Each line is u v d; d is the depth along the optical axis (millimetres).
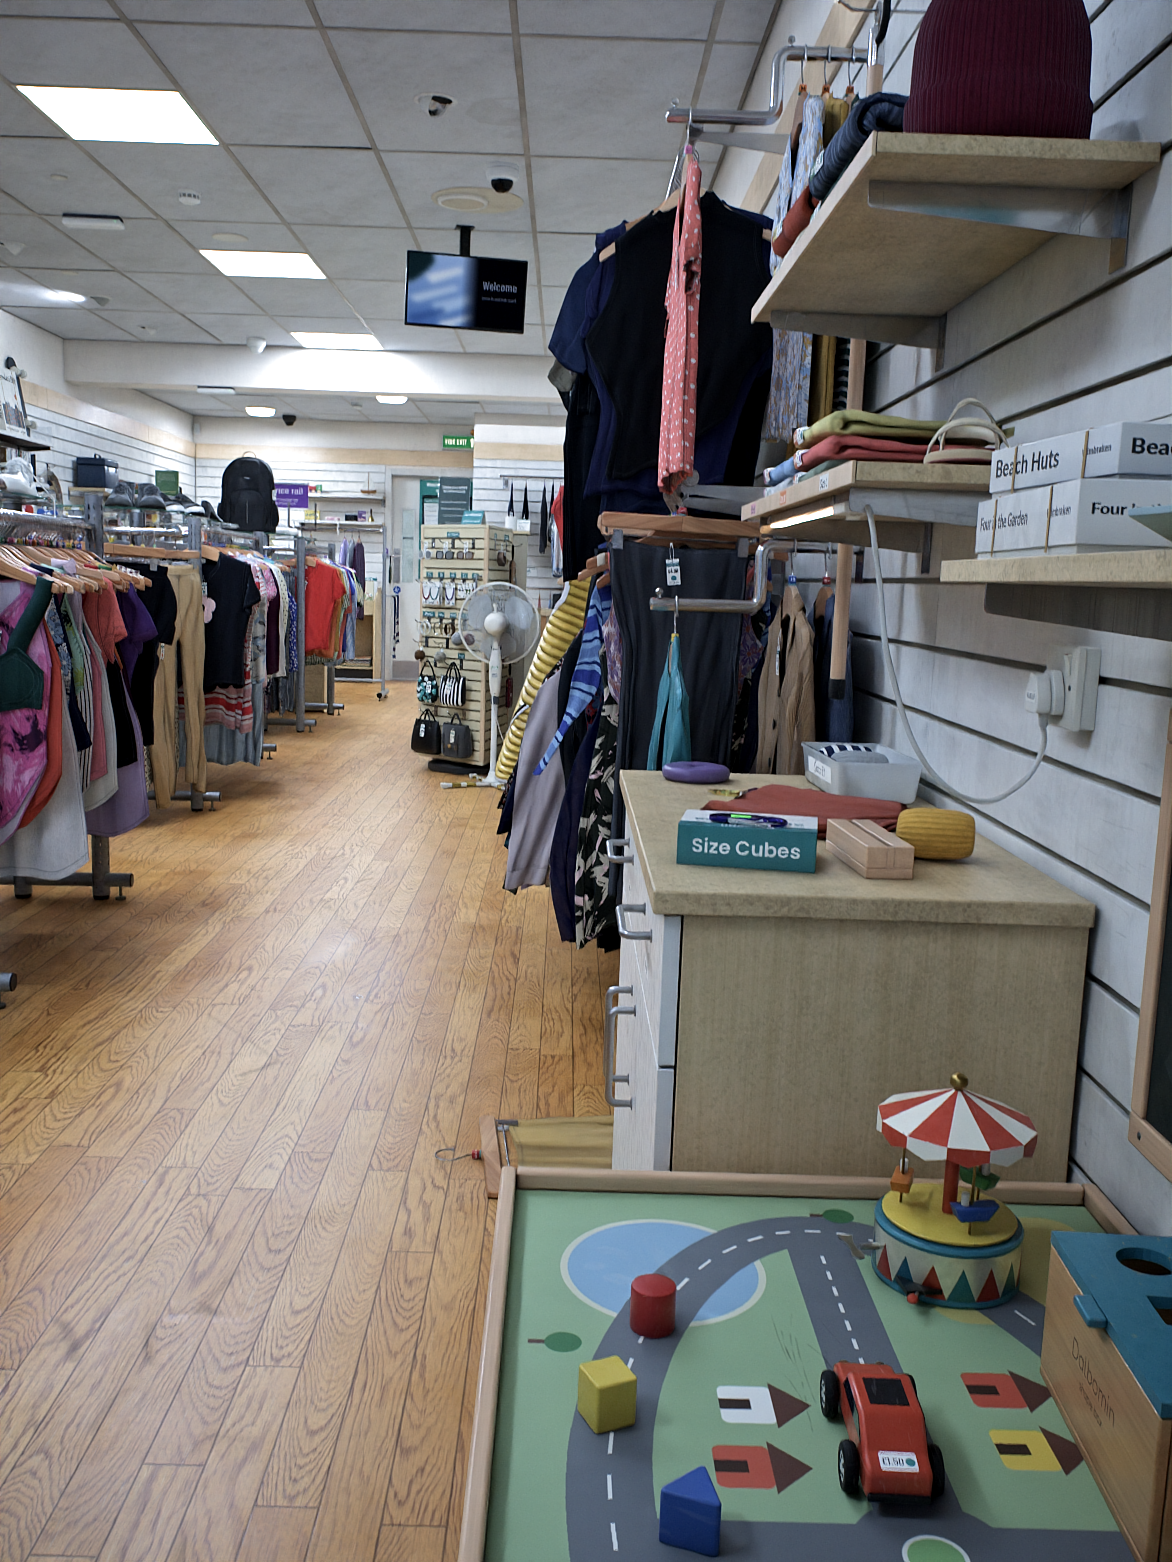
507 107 4830
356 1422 1749
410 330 9300
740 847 1468
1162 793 1196
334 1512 1580
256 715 6612
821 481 1464
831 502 1520
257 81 4664
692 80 4510
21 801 3362
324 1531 1548
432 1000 3498
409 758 8106
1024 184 1351
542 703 3450
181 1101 2782
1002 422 1758
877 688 2359
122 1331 1939
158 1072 2938
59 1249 2165
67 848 3481
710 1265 1174
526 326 9014
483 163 5493
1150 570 759
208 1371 1850
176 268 7603
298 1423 1743
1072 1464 921
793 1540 839
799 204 1810
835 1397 951
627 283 3143
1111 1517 869
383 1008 3421
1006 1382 1014
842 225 1525
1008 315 1710
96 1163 2481
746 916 1357
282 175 5746
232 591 6104
